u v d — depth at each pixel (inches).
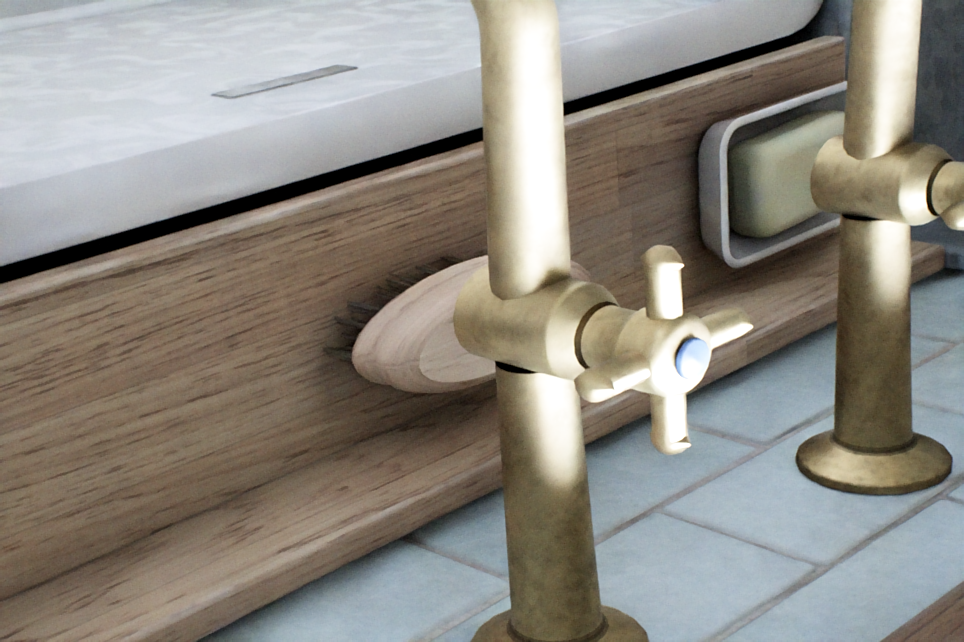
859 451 25.93
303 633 22.84
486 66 18.33
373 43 30.52
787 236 33.18
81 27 34.33
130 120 25.52
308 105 25.75
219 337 24.40
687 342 18.12
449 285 25.66
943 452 26.28
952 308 33.17
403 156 44.84
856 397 25.65
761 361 31.26
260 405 25.28
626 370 17.81
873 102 23.75
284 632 22.91
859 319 25.13
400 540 25.25
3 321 21.80
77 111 26.39
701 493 26.06
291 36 31.80
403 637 22.55
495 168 18.73
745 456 27.43
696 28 31.74
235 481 25.27
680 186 31.56
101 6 36.04
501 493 26.58
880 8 23.19
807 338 32.25
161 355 23.73
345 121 25.98
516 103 18.28
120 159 23.22
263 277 24.74
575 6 32.86
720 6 32.11
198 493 24.81
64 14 35.44
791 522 24.93
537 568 20.68
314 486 25.39
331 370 26.16
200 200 24.33
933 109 37.48
